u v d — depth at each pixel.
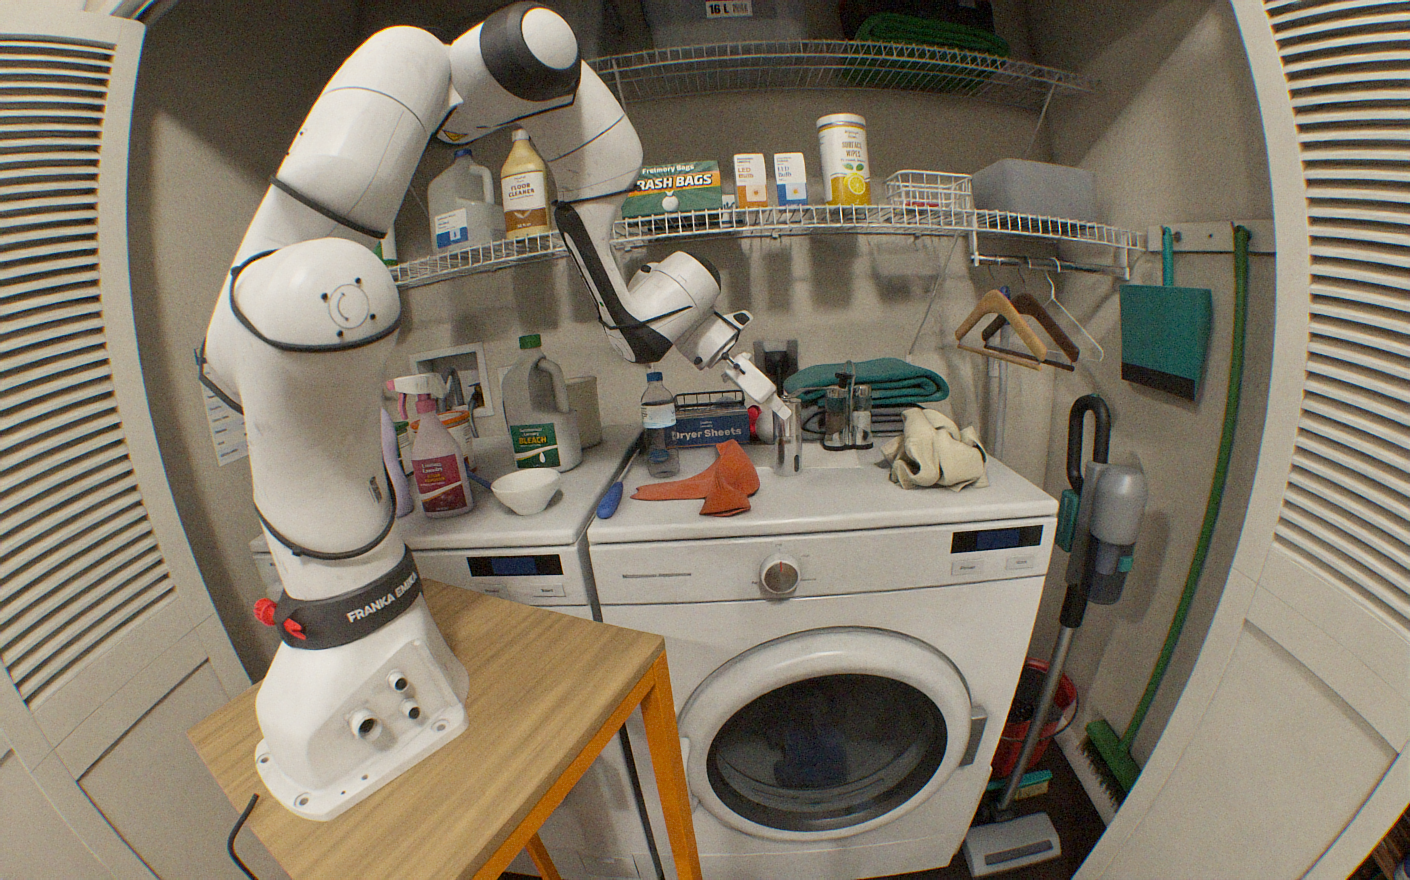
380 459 0.358
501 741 0.376
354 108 0.270
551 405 0.979
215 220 0.743
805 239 1.257
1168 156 0.668
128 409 0.506
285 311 0.220
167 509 0.590
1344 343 0.306
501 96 0.369
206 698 0.627
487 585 0.748
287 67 0.809
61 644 0.358
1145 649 0.950
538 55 0.338
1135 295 0.825
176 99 0.523
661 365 1.400
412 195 1.242
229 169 0.742
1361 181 0.212
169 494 0.595
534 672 0.461
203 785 0.568
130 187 0.494
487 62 0.333
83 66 0.229
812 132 1.149
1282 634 0.431
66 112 0.232
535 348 0.927
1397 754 0.183
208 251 0.743
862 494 0.747
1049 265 0.926
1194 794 0.560
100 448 0.465
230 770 0.310
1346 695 0.295
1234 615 0.532
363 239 0.340
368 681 0.336
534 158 0.928
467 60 0.337
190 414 0.752
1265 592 0.471
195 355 0.753
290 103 0.868
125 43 0.274
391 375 1.442
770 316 1.337
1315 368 0.358
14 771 0.262
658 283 0.671
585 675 0.454
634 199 0.940
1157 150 0.693
